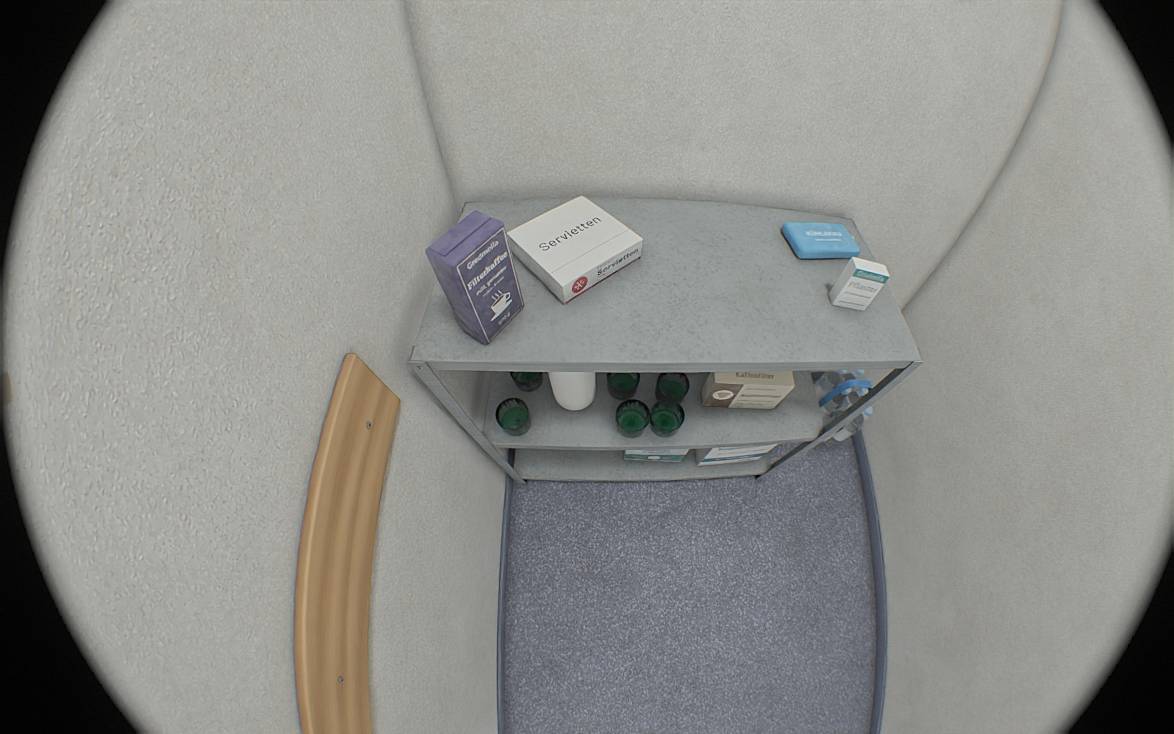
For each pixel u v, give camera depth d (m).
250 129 0.198
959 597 0.569
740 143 0.637
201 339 0.184
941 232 0.743
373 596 0.393
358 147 0.386
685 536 1.162
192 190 0.151
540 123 0.615
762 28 0.431
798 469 1.274
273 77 0.201
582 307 0.582
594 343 0.546
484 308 0.491
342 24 0.267
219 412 0.202
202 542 0.150
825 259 0.655
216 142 0.162
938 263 0.845
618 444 0.870
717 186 0.731
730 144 0.641
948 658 0.490
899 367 0.550
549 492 1.249
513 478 1.188
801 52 0.455
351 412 0.393
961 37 0.297
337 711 0.207
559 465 1.205
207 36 0.095
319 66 0.262
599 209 0.645
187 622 0.096
